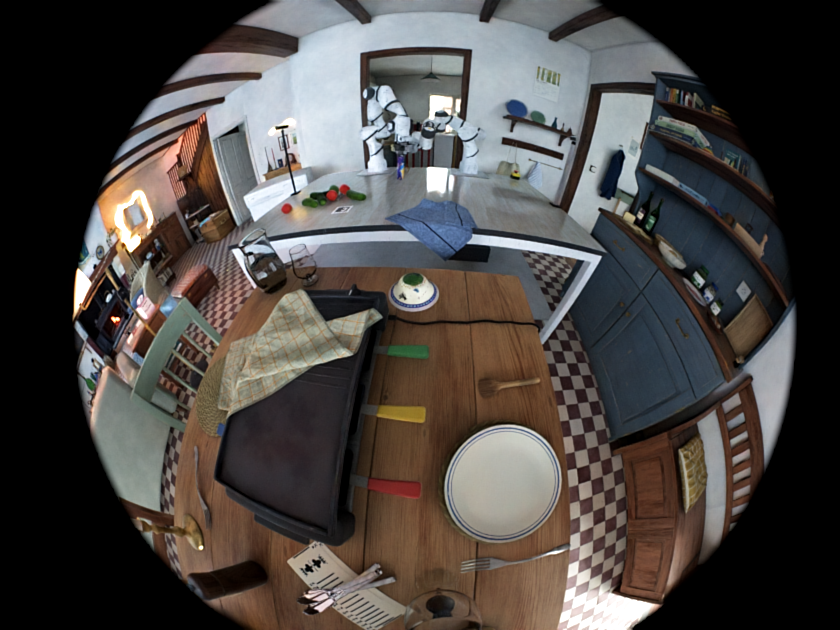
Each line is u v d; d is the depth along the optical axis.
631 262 0.835
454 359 0.409
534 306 1.259
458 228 0.689
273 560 0.124
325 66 0.877
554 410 0.342
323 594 0.099
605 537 0.502
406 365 0.396
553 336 1.408
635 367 0.802
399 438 0.309
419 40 0.764
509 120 1.490
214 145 1.404
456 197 0.935
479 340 0.441
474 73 1.090
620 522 0.535
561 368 1.238
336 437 0.216
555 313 1.121
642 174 0.714
